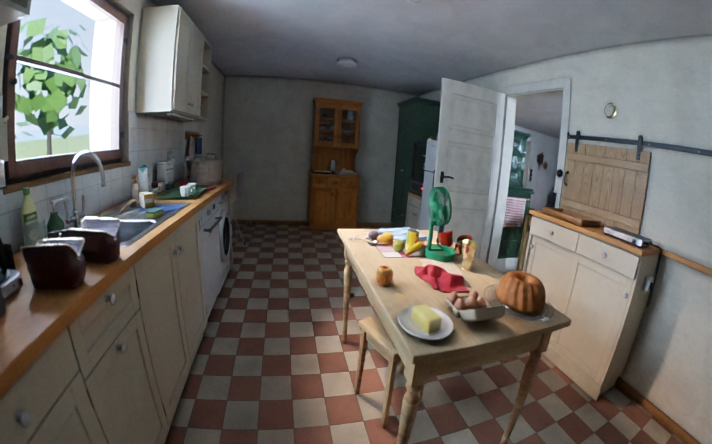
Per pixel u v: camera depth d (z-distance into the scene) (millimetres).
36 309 456
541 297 984
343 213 4914
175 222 1314
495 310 885
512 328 922
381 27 2368
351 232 1945
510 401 1549
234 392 1518
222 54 3221
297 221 5146
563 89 2103
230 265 3101
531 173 6886
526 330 907
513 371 1818
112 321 747
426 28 2254
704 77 850
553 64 2180
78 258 606
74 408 491
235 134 4583
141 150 1828
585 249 1610
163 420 1037
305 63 3712
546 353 1940
